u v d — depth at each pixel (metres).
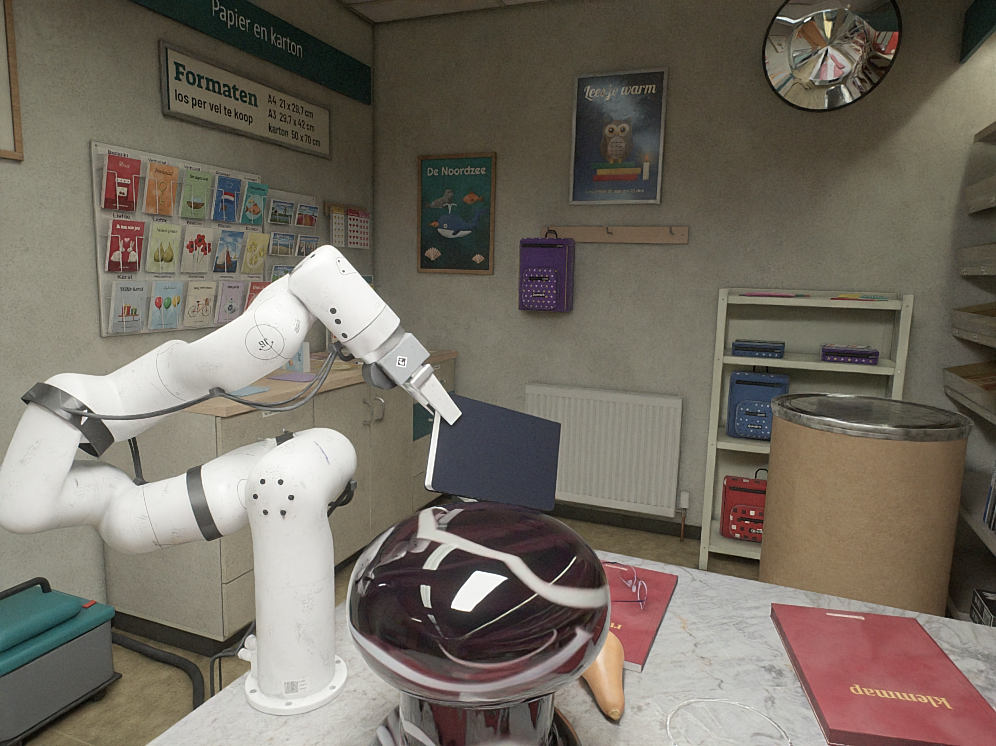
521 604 0.554
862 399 2.340
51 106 2.065
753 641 0.973
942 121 2.756
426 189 3.657
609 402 3.329
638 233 3.254
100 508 0.843
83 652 1.906
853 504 1.960
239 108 2.781
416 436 3.304
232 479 0.807
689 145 3.132
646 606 1.043
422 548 0.604
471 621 0.543
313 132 3.239
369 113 3.684
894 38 2.601
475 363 3.685
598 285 3.375
